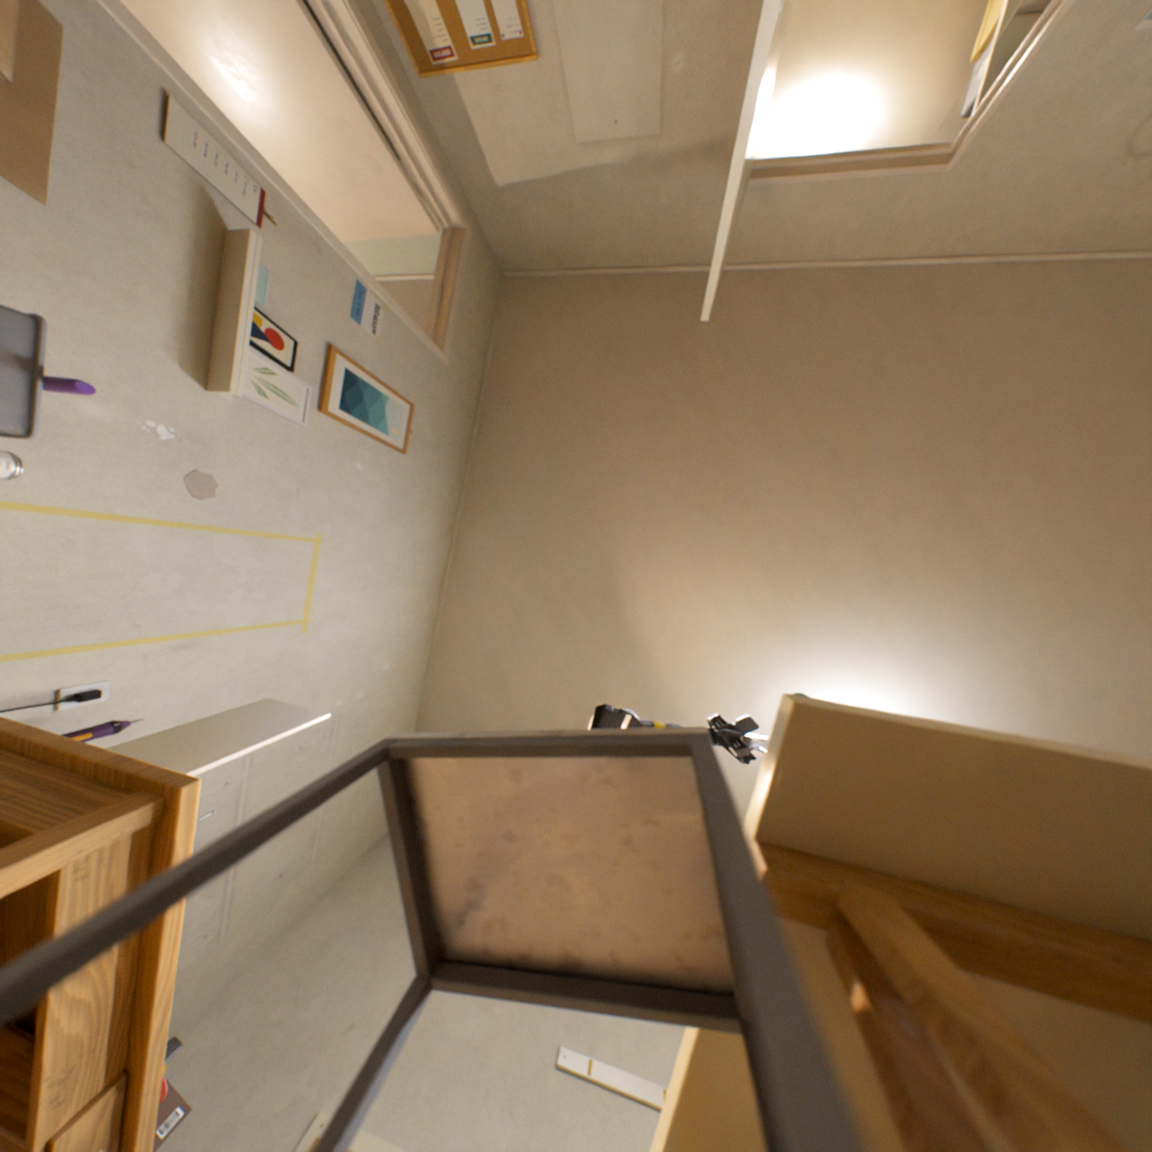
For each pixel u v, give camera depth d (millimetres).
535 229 1922
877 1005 288
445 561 2381
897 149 1444
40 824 531
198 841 1282
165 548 1010
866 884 360
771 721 2068
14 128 655
